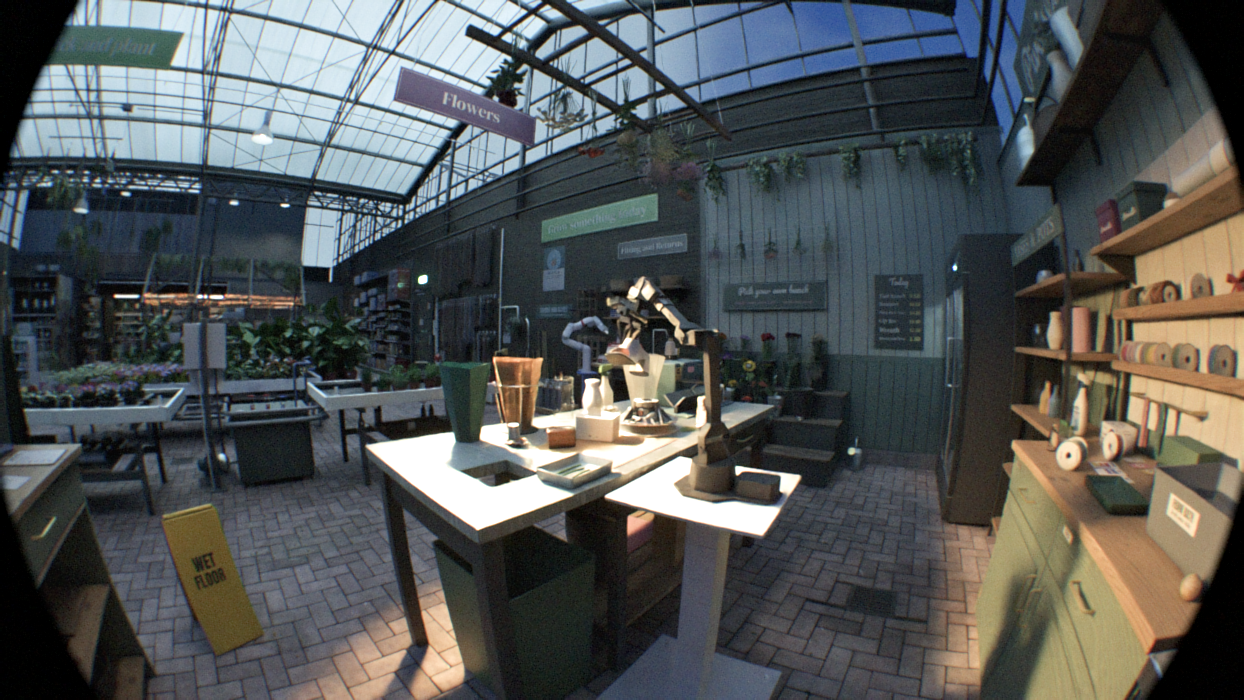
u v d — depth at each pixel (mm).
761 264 4364
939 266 3170
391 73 6575
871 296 3620
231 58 4262
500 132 2989
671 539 1750
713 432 1076
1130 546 322
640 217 5374
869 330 3639
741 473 1059
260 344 6088
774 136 4281
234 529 1731
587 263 5998
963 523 2069
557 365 6411
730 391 4097
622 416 1734
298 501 2372
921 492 2727
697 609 1059
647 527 2145
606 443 1515
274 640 1022
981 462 1982
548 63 1563
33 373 1757
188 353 2063
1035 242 1364
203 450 2838
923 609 1360
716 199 4688
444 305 8530
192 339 2092
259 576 1401
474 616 1065
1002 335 1925
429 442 1406
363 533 2140
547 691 1034
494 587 853
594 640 1457
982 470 1971
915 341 3328
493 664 860
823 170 3866
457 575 1098
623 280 5341
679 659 1088
